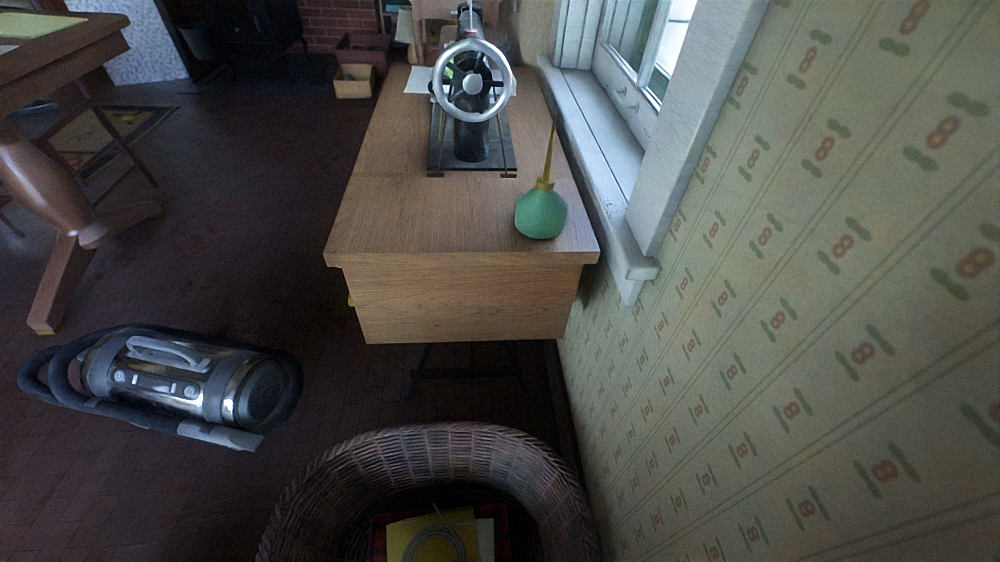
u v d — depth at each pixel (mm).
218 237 1739
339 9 3249
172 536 972
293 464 1102
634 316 679
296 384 1093
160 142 2279
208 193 1960
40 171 1279
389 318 723
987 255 219
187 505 1020
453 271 649
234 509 1019
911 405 257
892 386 268
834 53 307
